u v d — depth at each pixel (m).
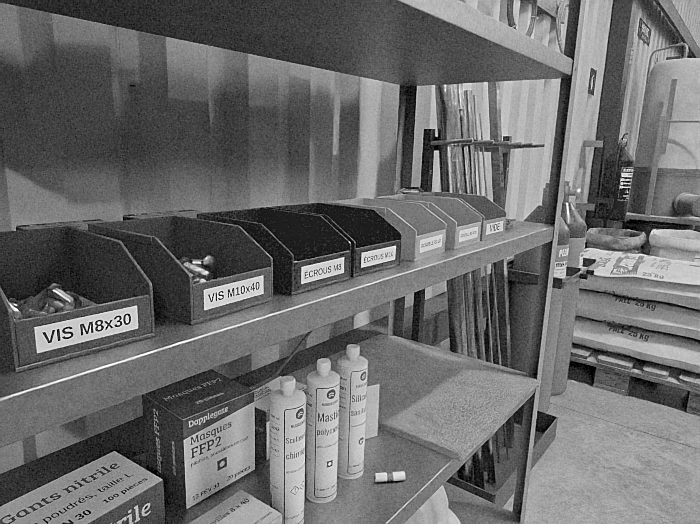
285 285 0.578
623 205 3.156
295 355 1.381
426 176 1.490
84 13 0.699
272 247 0.581
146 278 0.435
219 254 0.590
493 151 1.775
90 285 0.509
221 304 0.496
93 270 0.499
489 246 0.917
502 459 1.839
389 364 1.326
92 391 0.378
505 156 1.923
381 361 1.341
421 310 1.580
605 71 3.367
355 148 1.475
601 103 3.409
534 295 2.043
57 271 0.528
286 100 1.287
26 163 0.856
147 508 0.731
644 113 3.438
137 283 0.444
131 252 0.510
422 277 0.741
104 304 0.405
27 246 0.504
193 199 1.073
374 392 0.979
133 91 0.977
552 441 1.960
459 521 1.349
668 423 2.134
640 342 2.339
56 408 0.359
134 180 1.006
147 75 0.982
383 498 0.828
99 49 0.880
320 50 0.915
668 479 1.763
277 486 0.734
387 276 0.677
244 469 0.863
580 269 2.127
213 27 0.759
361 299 0.629
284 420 0.709
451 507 1.411
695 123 3.243
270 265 0.545
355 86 1.438
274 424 0.716
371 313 1.738
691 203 3.143
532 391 1.267
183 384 0.864
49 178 0.868
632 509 1.608
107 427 1.001
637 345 2.343
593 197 3.195
